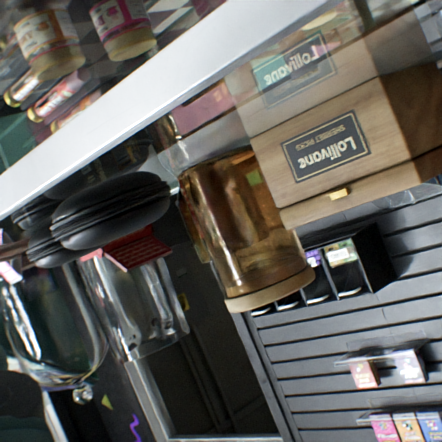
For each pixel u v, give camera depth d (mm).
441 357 2370
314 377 2839
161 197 448
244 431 4920
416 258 2324
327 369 2772
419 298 2383
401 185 493
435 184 2088
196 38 241
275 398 3059
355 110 500
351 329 2620
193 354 4781
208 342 4910
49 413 4172
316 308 2715
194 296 4788
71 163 321
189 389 4727
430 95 521
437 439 2405
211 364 4827
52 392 4132
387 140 490
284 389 2988
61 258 597
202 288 4986
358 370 2574
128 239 728
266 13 217
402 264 2371
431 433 2417
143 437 4005
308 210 552
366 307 2559
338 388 2760
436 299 2316
